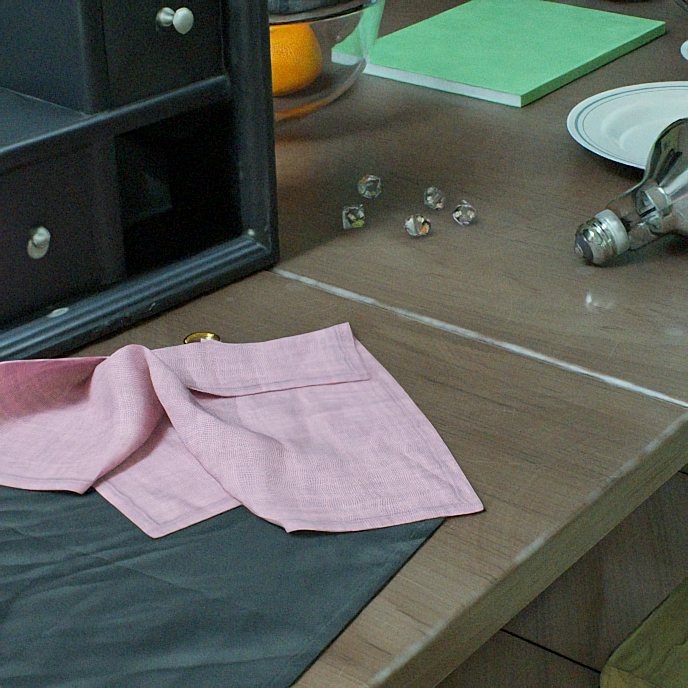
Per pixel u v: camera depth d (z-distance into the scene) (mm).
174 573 686
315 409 806
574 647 1859
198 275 923
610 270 953
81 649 641
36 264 859
